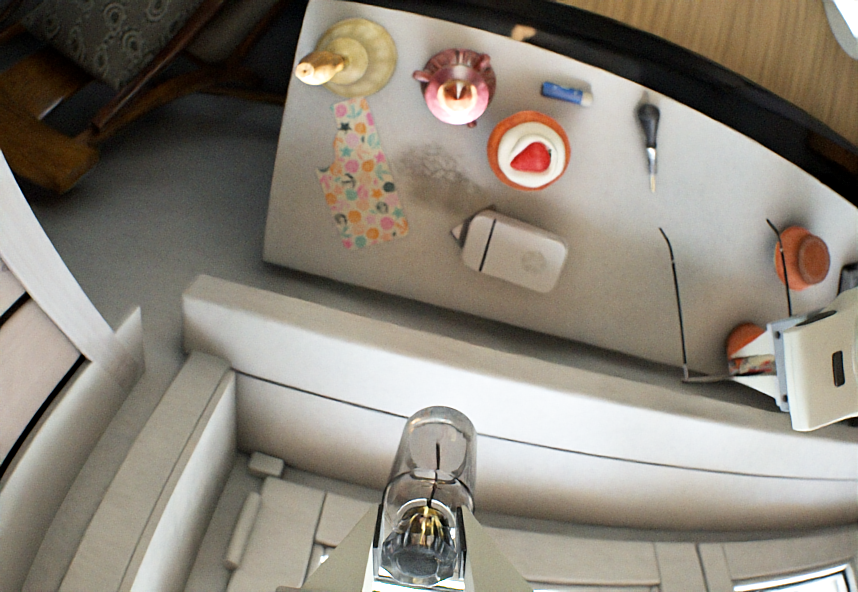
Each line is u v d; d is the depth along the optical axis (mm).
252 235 659
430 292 580
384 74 454
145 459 317
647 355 606
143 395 381
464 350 441
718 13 501
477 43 443
